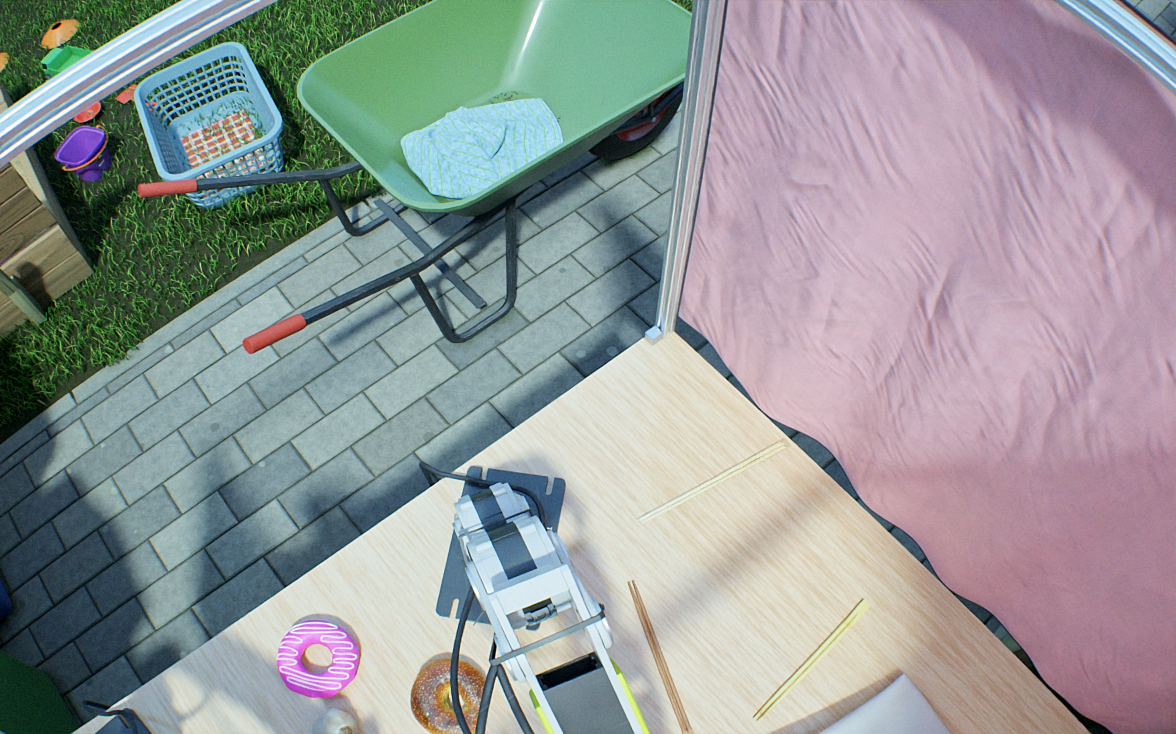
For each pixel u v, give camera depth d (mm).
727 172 913
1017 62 524
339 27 2819
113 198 2458
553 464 1132
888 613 1020
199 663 994
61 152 2423
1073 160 528
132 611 1823
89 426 2067
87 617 1809
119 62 385
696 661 999
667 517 1093
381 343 2181
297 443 2044
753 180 879
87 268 2278
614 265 2292
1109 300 582
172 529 1930
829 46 653
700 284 1129
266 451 2033
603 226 2355
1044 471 749
